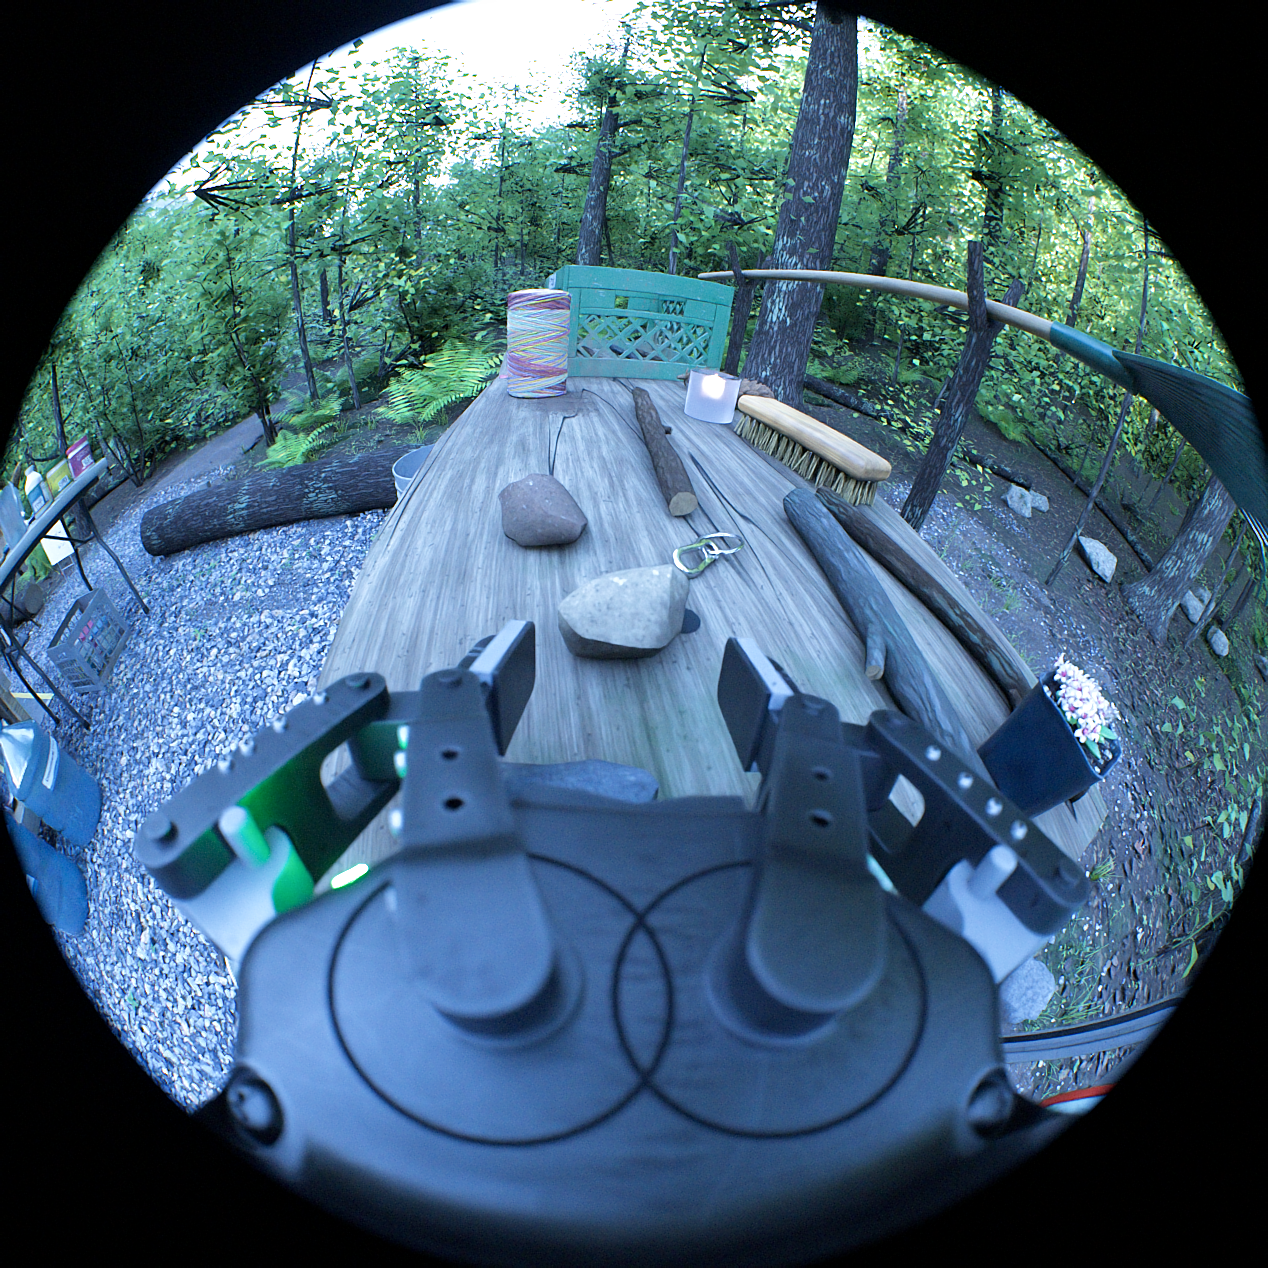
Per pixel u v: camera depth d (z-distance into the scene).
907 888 0.054
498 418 0.396
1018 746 0.120
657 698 0.160
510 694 0.092
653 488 0.291
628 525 0.249
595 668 0.167
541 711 0.149
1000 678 0.178
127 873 0.290
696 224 2.379
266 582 1.099
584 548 0.226
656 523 0.254
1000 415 4.547
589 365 0.584
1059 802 0.095
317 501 1.280
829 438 0.313
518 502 0.207
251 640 0.910
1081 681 0.103
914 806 0.131
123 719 0.560
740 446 0.395
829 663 0.183
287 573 1.141
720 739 0.149
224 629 0.914
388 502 1.411
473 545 0.219
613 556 0.223
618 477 0.299
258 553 1.209
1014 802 0.118
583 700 0.155
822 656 0.186
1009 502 3.058
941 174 3.972
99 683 0.553
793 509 0.261
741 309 0.762
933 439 0.382
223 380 1.542
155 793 0.485
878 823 0.069
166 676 0.724
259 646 0.892
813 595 0.220
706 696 0.163
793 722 0.070
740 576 0.224
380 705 0.066
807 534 0.248
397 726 0.066
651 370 0.616
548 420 0.396
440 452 0.319
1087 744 0.089
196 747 0.624
